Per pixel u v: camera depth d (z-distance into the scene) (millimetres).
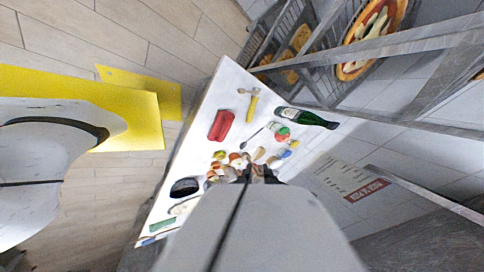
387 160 436
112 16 554
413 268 227
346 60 236
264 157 703
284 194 82
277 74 650
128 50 647
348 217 473
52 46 540
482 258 182
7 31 474
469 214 208
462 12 386
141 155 1138
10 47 499
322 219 61
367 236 413
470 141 327
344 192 503
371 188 445
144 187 1473
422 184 366
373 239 379
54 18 498
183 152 389
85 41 569
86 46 580
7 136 160
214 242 51
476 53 143
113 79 692
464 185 317
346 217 478
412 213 365
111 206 1451
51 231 1308
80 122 245
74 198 1144
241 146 501
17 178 150
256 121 442
